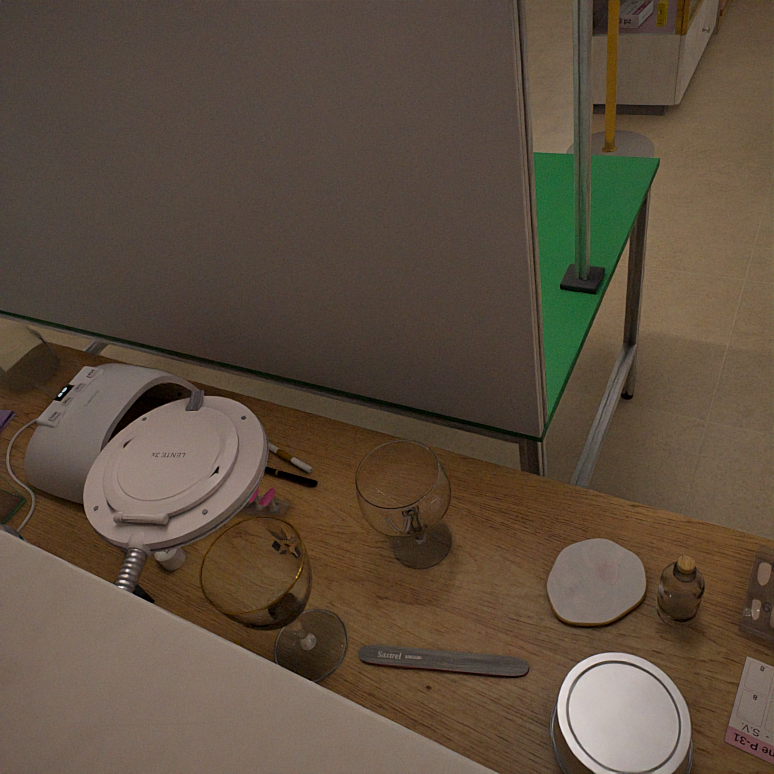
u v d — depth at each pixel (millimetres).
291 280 929
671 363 1900
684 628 673
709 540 730
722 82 2927
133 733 162
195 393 579
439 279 799
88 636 183
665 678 586
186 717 162
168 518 498
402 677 696
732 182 2420
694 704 625
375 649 717
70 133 909
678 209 2376
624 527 760
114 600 189
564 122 2965
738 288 2049
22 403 1138
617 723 570
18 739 167
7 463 1037
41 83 861
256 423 556
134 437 562
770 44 3076
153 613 184
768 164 2451
